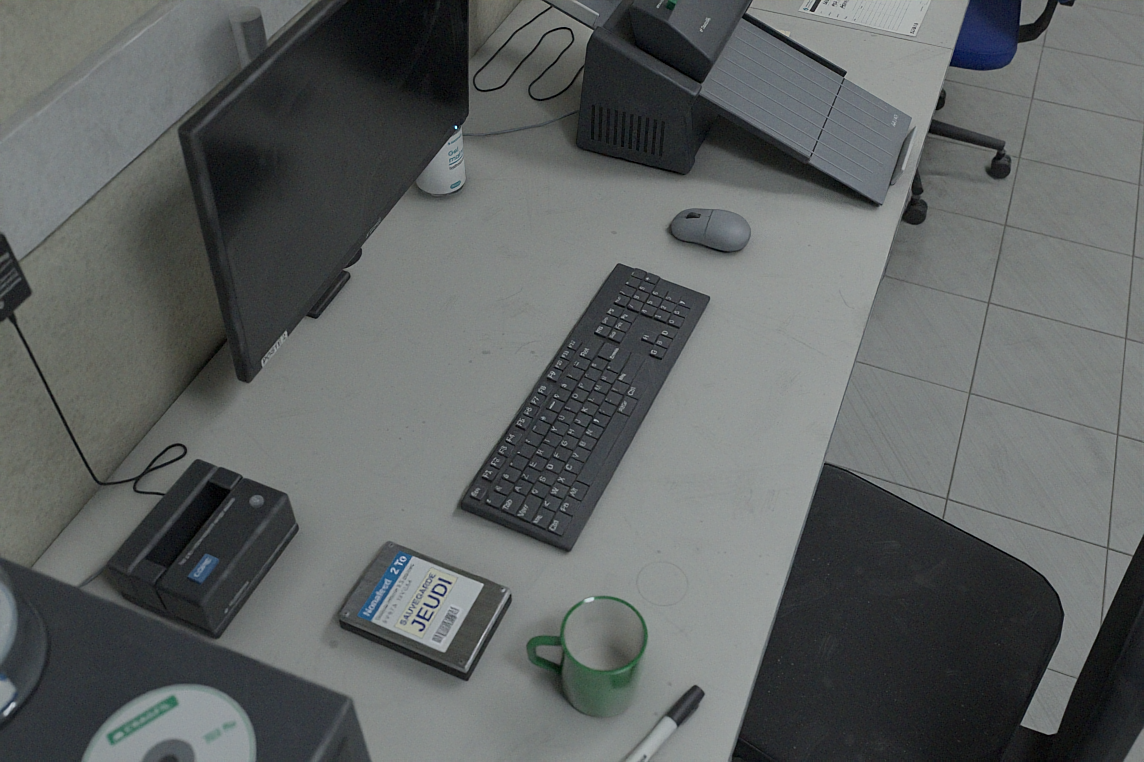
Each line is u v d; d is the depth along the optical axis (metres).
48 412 1.135
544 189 1.606
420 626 1.092
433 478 1.248
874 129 1.666
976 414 2.303
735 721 1.056
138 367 1.255
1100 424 2.288
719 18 1.562
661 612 1.135
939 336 2.457
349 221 1.249
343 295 1.450
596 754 1.032
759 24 1.707
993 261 2.630
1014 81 3.157
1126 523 2.120
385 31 1.175
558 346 1.391
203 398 1.326
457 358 1.375
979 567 1.501
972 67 2.436
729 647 1.109
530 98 1.764
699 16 1.538
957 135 2.804
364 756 0.861
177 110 1.157
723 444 1.287
